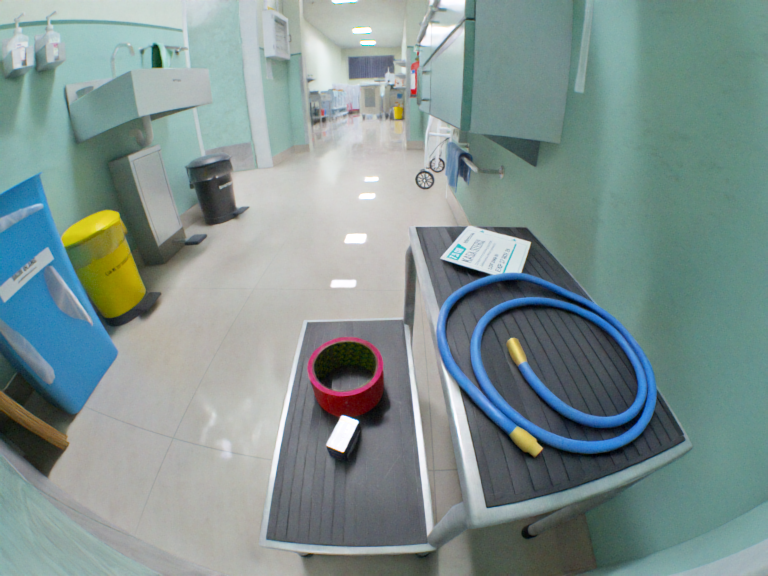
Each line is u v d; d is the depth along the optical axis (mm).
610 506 276
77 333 558
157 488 429
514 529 398
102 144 830
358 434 375
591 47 303
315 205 1705
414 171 2349
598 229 383
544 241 570
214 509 421
